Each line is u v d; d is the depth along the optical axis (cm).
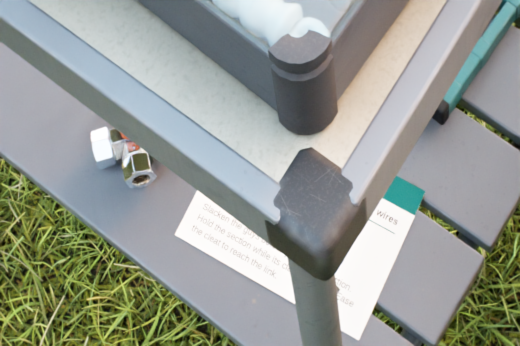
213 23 45.9
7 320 123.8
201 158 47.6
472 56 94.0
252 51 45.1
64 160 96.1
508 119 93.6
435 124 94.0
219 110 48.3
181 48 49.4
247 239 92.2
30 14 50.7
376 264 90.5
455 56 49.1
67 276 124.6
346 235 46.7
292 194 46.6
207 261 92.0
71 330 123.1
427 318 88.7
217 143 47.7
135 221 93.7
